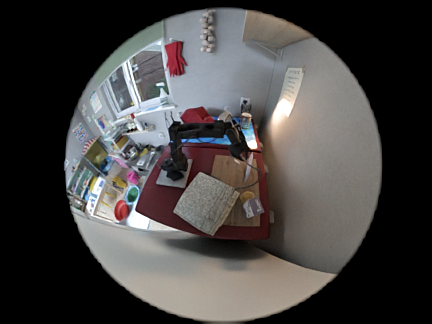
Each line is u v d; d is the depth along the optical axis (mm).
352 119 73
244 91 653
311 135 244
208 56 423
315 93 178
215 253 312
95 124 804
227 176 434
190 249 304
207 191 340
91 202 496
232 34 255
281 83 395
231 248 429
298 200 289
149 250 159
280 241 315
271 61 392
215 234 287
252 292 65
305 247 167
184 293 51
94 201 557
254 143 578
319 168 207
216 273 141
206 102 772
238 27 195
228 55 412
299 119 305
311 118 232
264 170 461
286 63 274
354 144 81
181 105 800
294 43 130
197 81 606
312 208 207
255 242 597
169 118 926
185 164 378
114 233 121
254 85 594
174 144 263
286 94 371
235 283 99
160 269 96
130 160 1077
